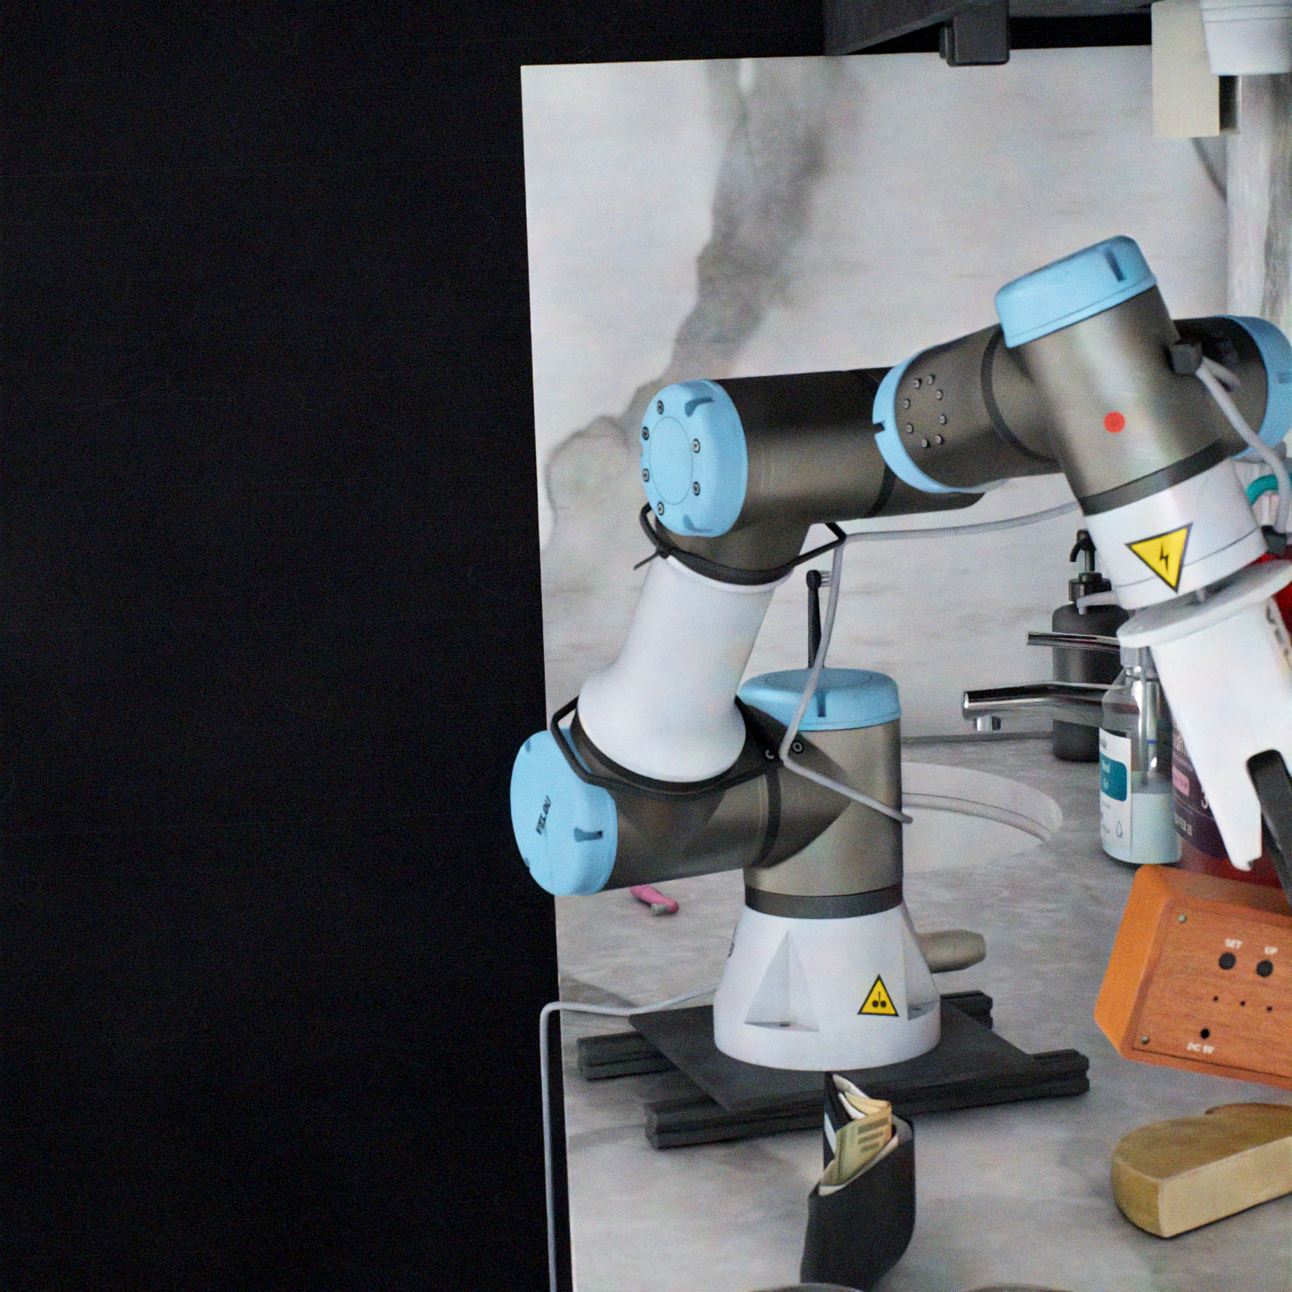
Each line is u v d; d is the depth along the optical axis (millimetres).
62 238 2607
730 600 1496
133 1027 2719
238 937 2710
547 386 2635
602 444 2645
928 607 2680
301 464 2646
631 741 1556
